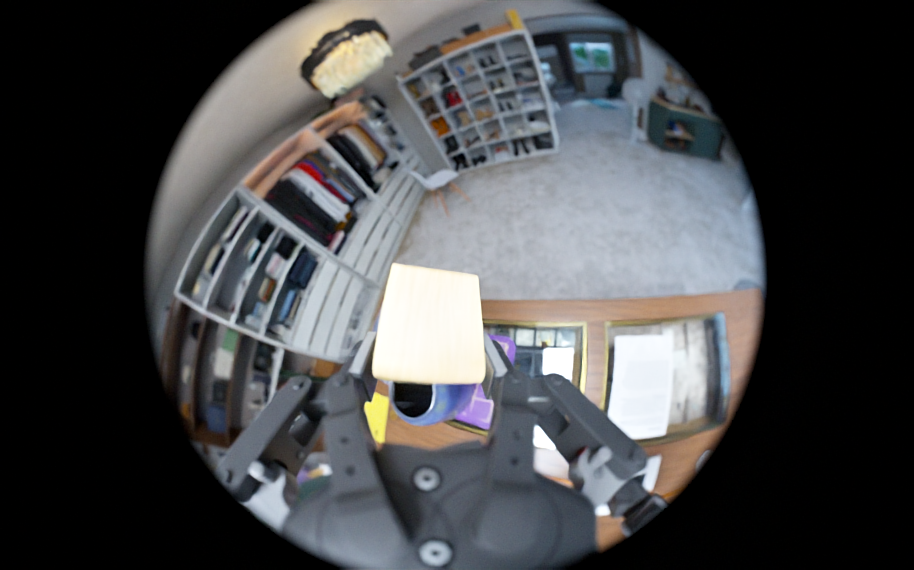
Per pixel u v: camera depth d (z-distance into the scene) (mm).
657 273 869
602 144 1725
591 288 1128
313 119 1245
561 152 2002
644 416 179
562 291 1233
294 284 1613
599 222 1310
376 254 2148
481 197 2212
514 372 71
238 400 740
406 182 2610
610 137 1717
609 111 2085
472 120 2133
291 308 1226
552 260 1386
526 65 1215
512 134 2042
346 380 58
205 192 513
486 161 2604
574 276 1236
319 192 1488
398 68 1450
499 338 435
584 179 1603
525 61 1164
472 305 103
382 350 77
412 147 2696
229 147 505
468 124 2091
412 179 2735
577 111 2529
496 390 72
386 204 2272
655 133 1038
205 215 602
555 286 1278
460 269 1786
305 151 1344
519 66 1256
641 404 197
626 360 264
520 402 55
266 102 519
